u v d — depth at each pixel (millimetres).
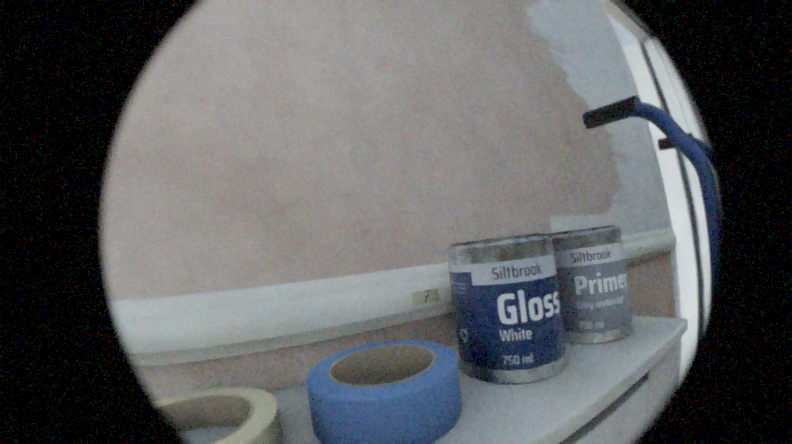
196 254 231
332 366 197
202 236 235
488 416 168
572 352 246
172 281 219
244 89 267
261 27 283
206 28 255
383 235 310
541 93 481
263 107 274
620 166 574
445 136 369
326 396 150
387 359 233
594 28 660
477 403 186
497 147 408
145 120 222
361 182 308
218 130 252
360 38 336
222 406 176
